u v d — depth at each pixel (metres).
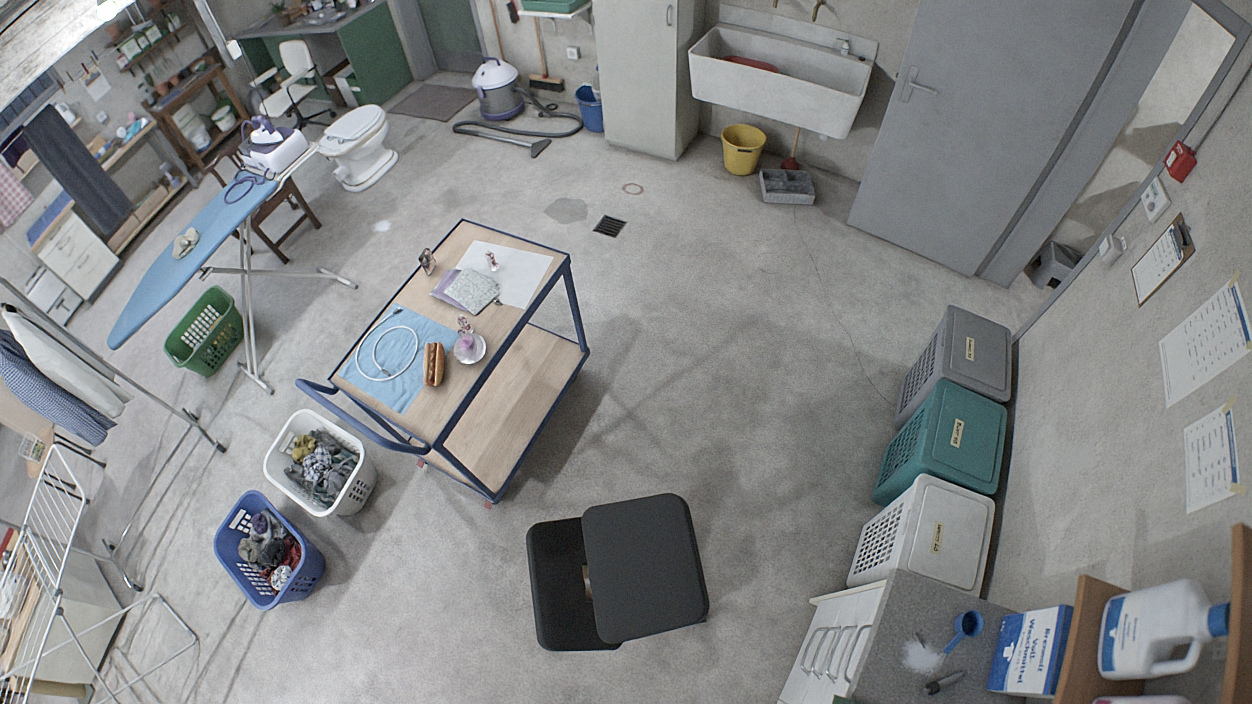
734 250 2.759
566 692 1.665
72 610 1.365
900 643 0.964
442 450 1.435
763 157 3.199
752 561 1.903
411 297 1.668
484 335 1.567
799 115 2.370
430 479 2.145
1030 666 0.759
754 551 1.924
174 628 1.709
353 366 1.530
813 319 2.495
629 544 1.409
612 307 2.589
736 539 1.956
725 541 1.954
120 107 2.908
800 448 2.144
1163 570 0.613
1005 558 1.268
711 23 2.631
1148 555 0.676
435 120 3.690
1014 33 1.469
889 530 1.723
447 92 3.924
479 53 3.836
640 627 1.289
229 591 1.839
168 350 2.338
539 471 2.151
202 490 2.114
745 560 1.908
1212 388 0.629
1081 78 1.414
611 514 1.475
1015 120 1.761
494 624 1.811
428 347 1.500
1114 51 1.258
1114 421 0.973
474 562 1.947
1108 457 0.952
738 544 1.944
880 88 2.459
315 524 2.032
